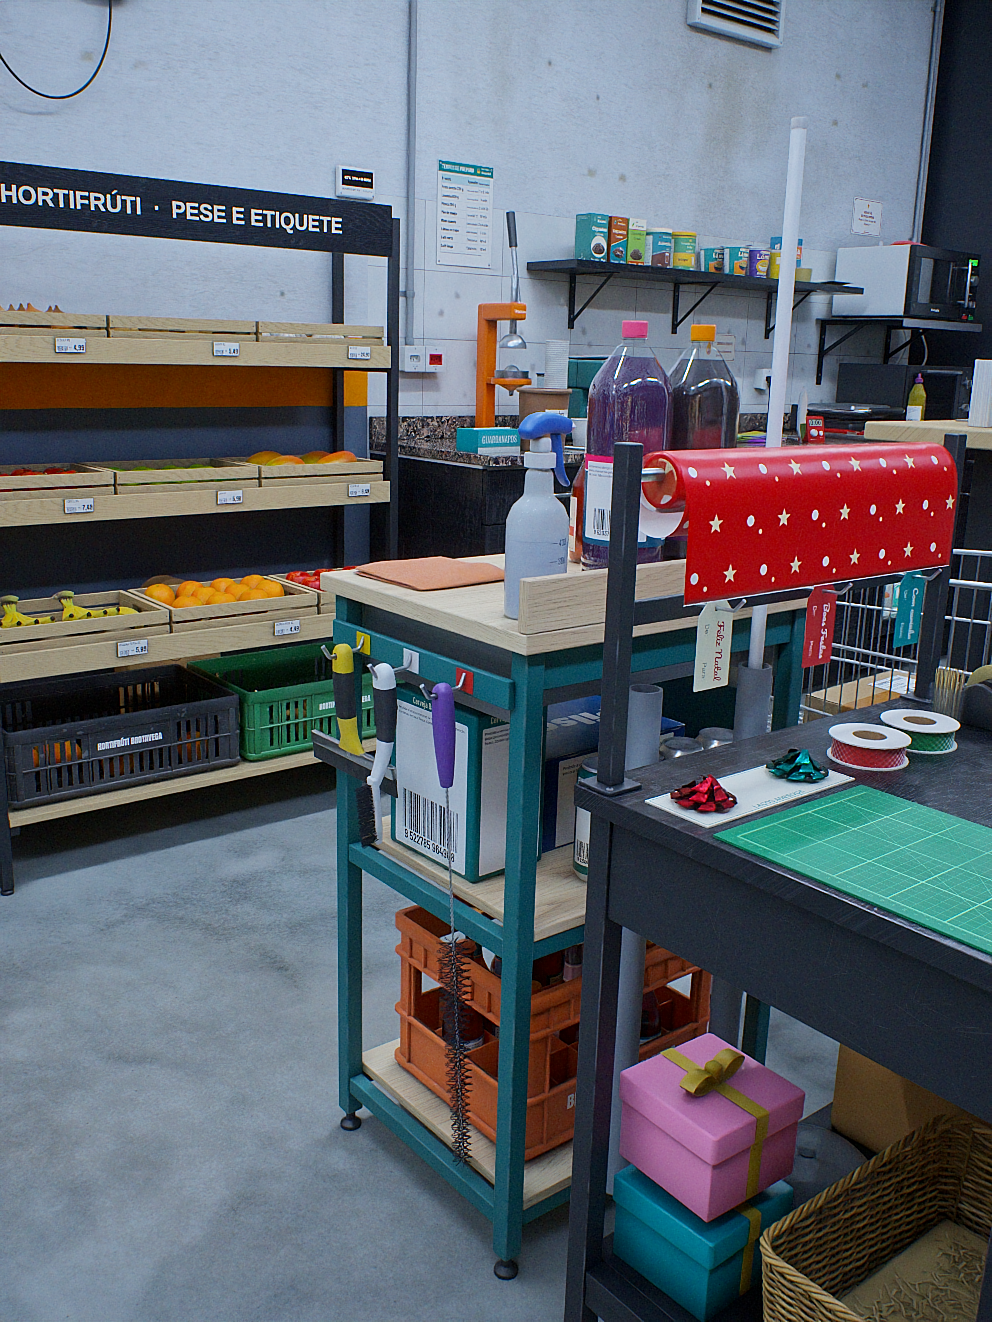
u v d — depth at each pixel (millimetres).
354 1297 1482
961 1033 871
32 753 2551
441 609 1406
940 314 4582
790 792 1143
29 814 2544
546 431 1324
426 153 3466
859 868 973
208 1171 1704
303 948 2355
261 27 3079
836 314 4706
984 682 1367
